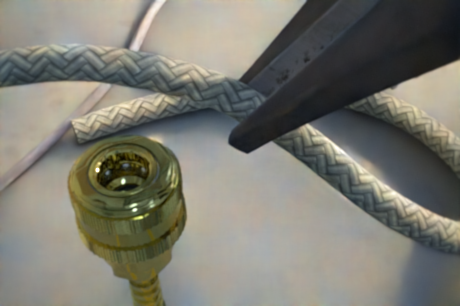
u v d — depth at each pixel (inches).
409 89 18.26
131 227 13.23
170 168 13.45
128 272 14.15
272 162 17.41
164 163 13.51
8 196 17.29
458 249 14.10
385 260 16.08
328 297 15.72
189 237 16.56
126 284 16.08
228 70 18.80
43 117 18.35
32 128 18.20
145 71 12.14
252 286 15.92
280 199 16.92
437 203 16.69
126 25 19.69
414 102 18.06
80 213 13.37
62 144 17.93
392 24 10.96
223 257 16.29
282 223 16.63
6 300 16.03
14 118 18.37
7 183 17.24
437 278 15.82
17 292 16.10
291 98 11.91
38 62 12.05
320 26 12.16
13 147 17.95
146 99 17.89
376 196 13.21
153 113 17.87
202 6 19.89
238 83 12.50
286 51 12.41
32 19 19.94
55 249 16.57
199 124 18.03
